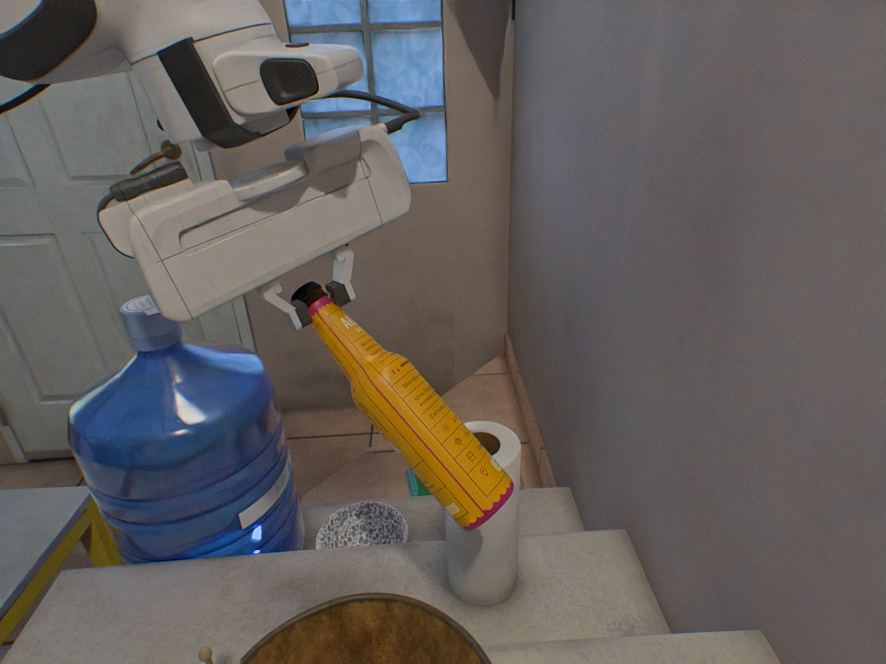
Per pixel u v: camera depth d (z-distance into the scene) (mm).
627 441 760
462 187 1616
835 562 381
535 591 699
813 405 390
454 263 1727
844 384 361
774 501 441
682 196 562
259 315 1778
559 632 653
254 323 1791
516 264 1584
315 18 1410
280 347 1837
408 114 440
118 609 704
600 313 844
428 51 1456
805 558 410
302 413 1918
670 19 572
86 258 1664
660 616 673
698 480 563
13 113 1474
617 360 780
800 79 387
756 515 467
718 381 513
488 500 408
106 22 318
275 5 1385
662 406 638
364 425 1846
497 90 1499
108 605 710
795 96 393
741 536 492
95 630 682
